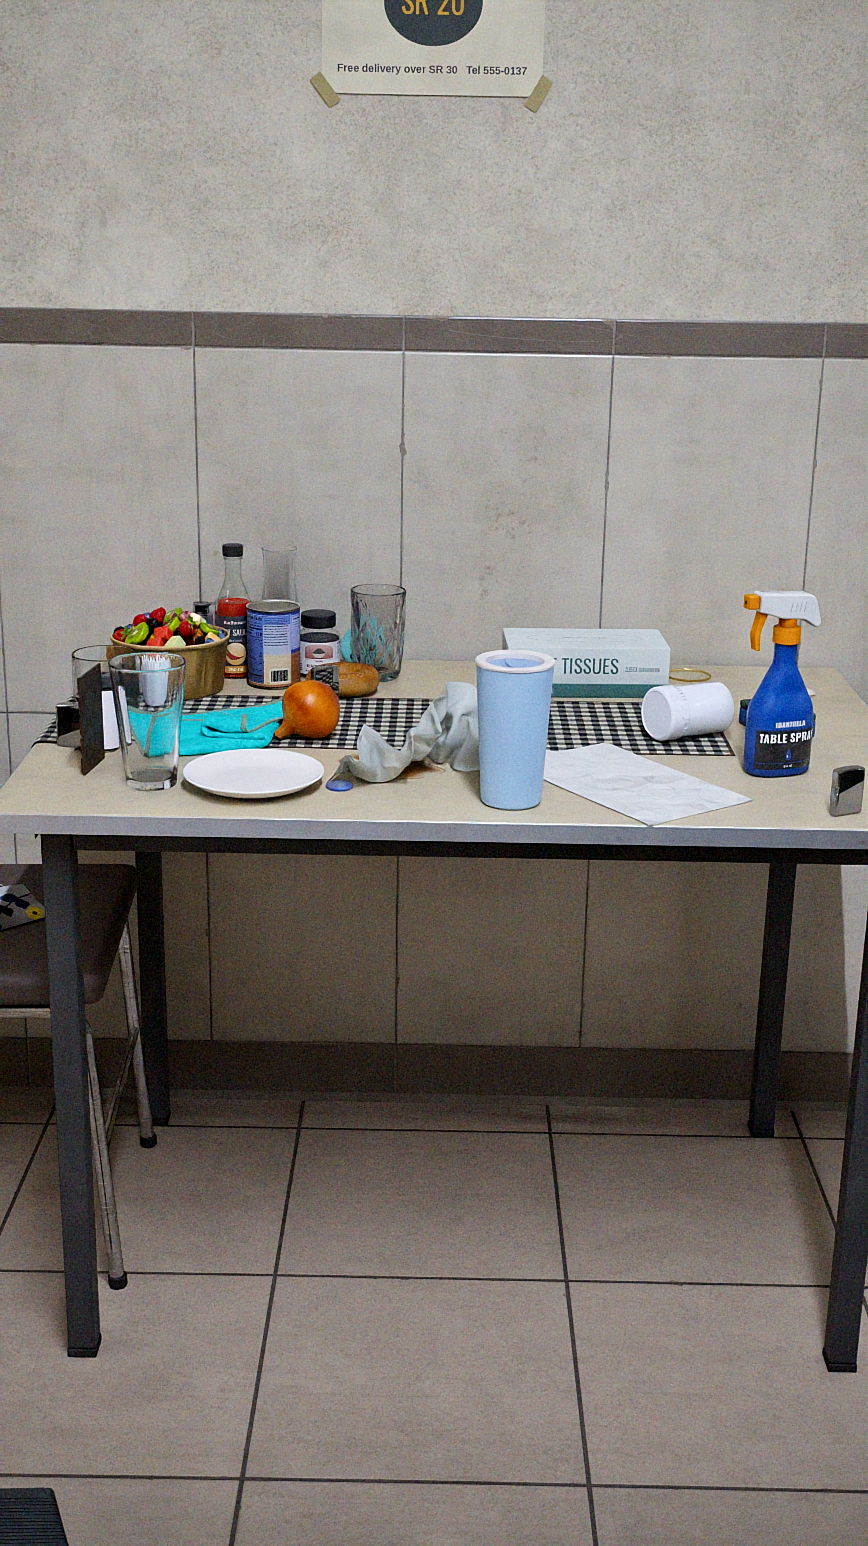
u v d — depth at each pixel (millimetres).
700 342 2493
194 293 2477
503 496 2564
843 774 1963
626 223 2444
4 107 2403
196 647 2359
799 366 2503
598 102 2395
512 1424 2117
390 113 2401
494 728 1947
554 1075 2860
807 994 2811
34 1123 2781
